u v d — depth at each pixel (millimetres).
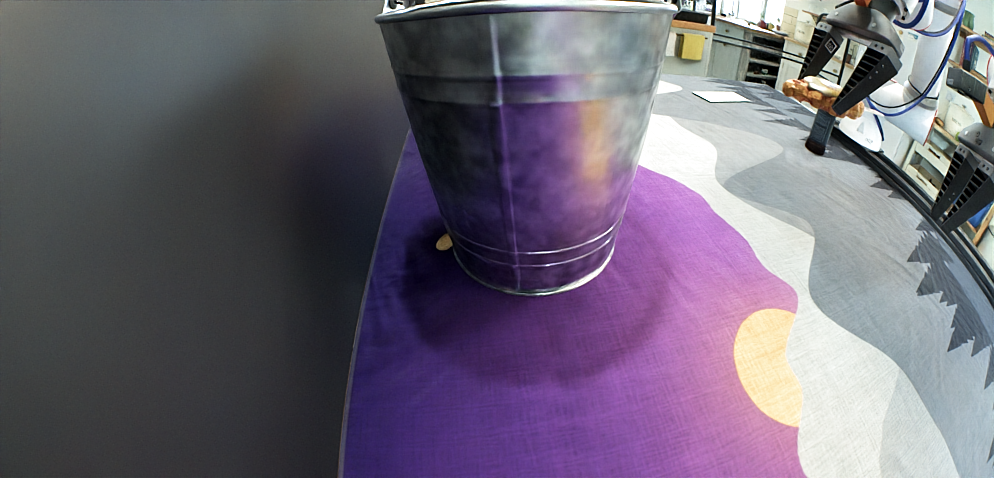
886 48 155
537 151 224
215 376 125
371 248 411
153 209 97
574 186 251
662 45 203
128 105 75
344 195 340
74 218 51
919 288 281
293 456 171
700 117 701
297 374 206
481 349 309
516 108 200
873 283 308
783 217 423
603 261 363
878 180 512
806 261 354
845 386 223
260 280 183
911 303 267
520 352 305
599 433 243
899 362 217
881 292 295
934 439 130
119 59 62
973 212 121
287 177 227
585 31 165
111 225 72
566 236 291
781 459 195
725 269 359
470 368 295
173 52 96
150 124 91
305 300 238
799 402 227
